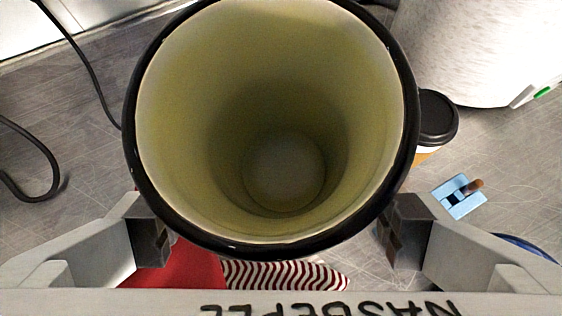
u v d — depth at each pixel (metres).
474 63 0.346
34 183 0.420
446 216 0.081
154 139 0.089
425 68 0.396
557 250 0.331
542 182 0.366
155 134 0.090
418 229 0.081
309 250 0.068
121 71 0.460
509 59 0.326
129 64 0.457
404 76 0.077
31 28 0.380
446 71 0.375
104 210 0.393
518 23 0.291
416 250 0.083
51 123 0.467
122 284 0.336
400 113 0.077
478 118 0.413
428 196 0.090
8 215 0.400
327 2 0.086
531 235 0.339
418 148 0.308
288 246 0.068
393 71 0.079
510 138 0.396
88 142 0.445
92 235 0.074
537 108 0.413
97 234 0.075
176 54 0.093
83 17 0.396
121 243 0.081
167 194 0.078
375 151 0.093
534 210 0.352
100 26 0.415
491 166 0.380
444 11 0.330
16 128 0.388
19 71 0.392
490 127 0.405
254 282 0.337
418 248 0.083
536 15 0.279
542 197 0.358
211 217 0.089
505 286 0.059
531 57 0.319
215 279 0.320
